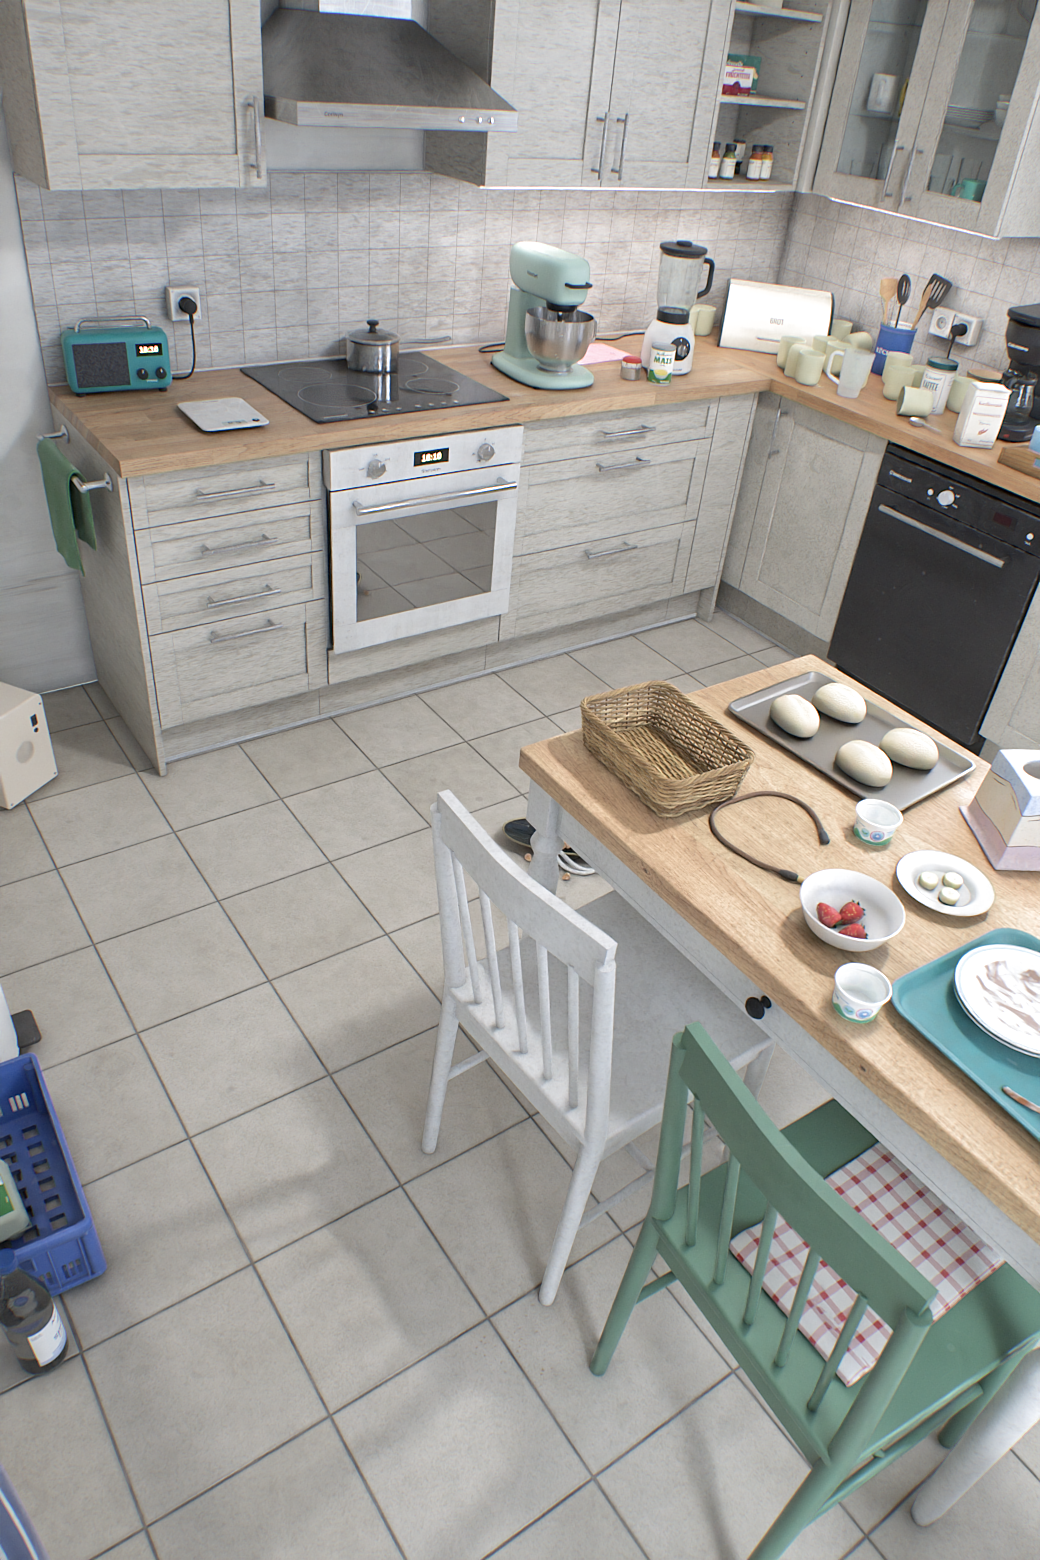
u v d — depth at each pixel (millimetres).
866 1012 1367
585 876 2729
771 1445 1652
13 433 2752
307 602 2883
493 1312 1793
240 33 2265
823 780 1830
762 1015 1503
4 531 2874
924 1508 1538
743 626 3947
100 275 2659
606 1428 1654
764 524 3650
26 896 2495
